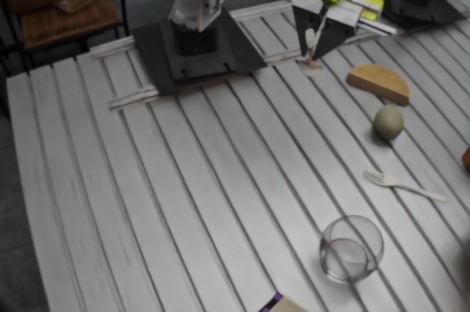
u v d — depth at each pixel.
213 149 0.836
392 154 0.846
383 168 0.826
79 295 0.671
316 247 0.727
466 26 1.125
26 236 1.667
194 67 0.912
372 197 0.787
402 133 0.879
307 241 0.733
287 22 1.074
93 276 0.680
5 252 1.619
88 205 0.769
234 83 0.940
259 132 0.868
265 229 0.743
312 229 0.746
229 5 2.590
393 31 0.594
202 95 0.933
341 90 0.942
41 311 1.493
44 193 0.765
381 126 0.831
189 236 0.730
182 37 0.892
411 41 1.061
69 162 0.806
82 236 0.720
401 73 0.986
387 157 0.841
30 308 1.495
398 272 0.702
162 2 2.592
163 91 0.883
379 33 0.605
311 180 0.804
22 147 0.822
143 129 0.858
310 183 0.800
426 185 0.806
